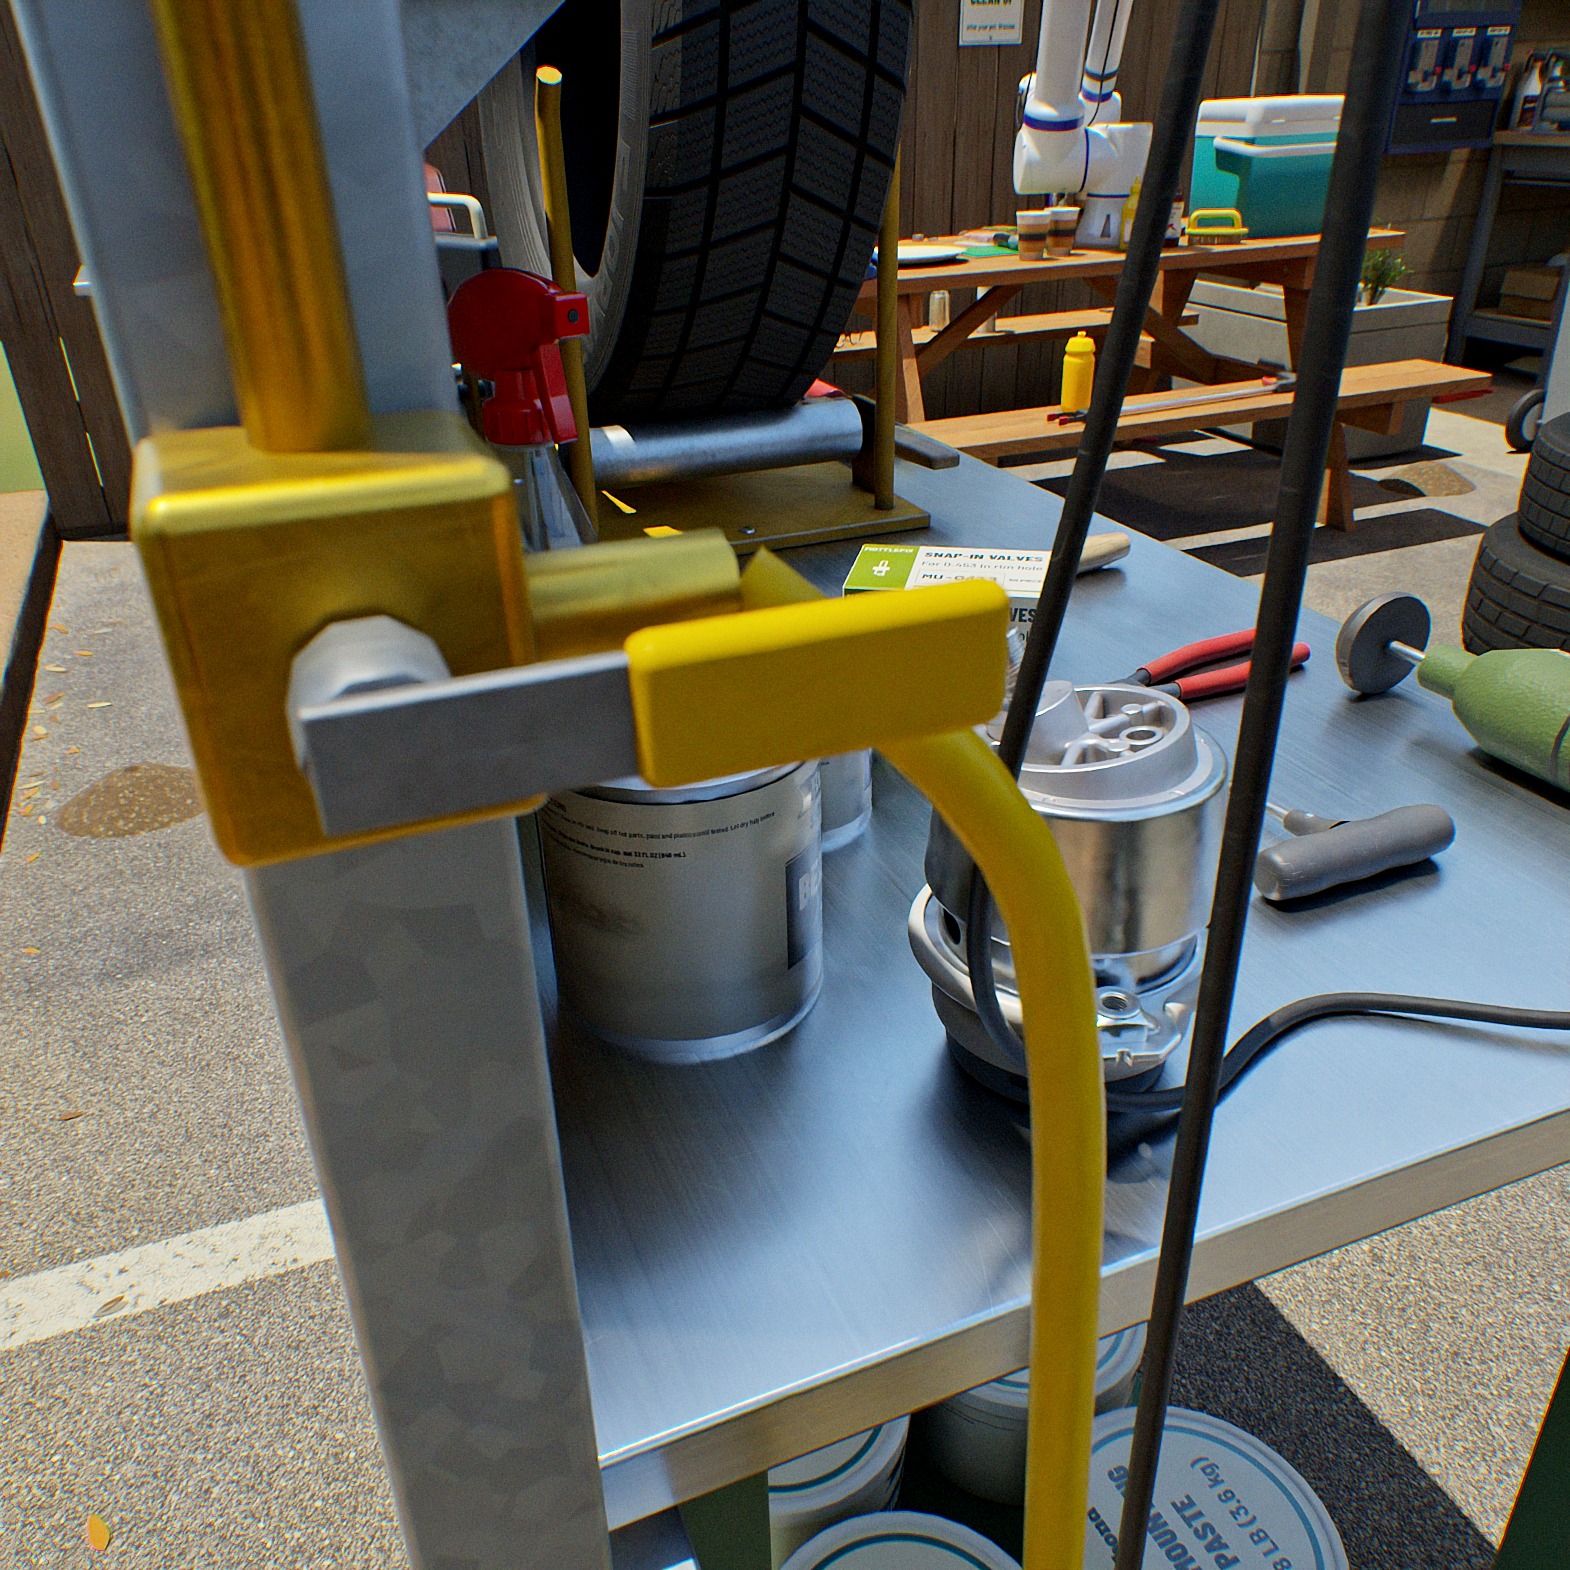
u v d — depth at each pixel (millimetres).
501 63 515
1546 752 645
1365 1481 1294
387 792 134
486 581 152
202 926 2177
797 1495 938
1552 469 2775
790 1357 382
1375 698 765
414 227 165
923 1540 909
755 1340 387
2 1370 1439
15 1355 1455
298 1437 1357
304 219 142
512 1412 261
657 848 458
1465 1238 1553
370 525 144
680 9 793
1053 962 201
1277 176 3718
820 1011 521
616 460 1015
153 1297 1517
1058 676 803
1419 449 4637
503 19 509
